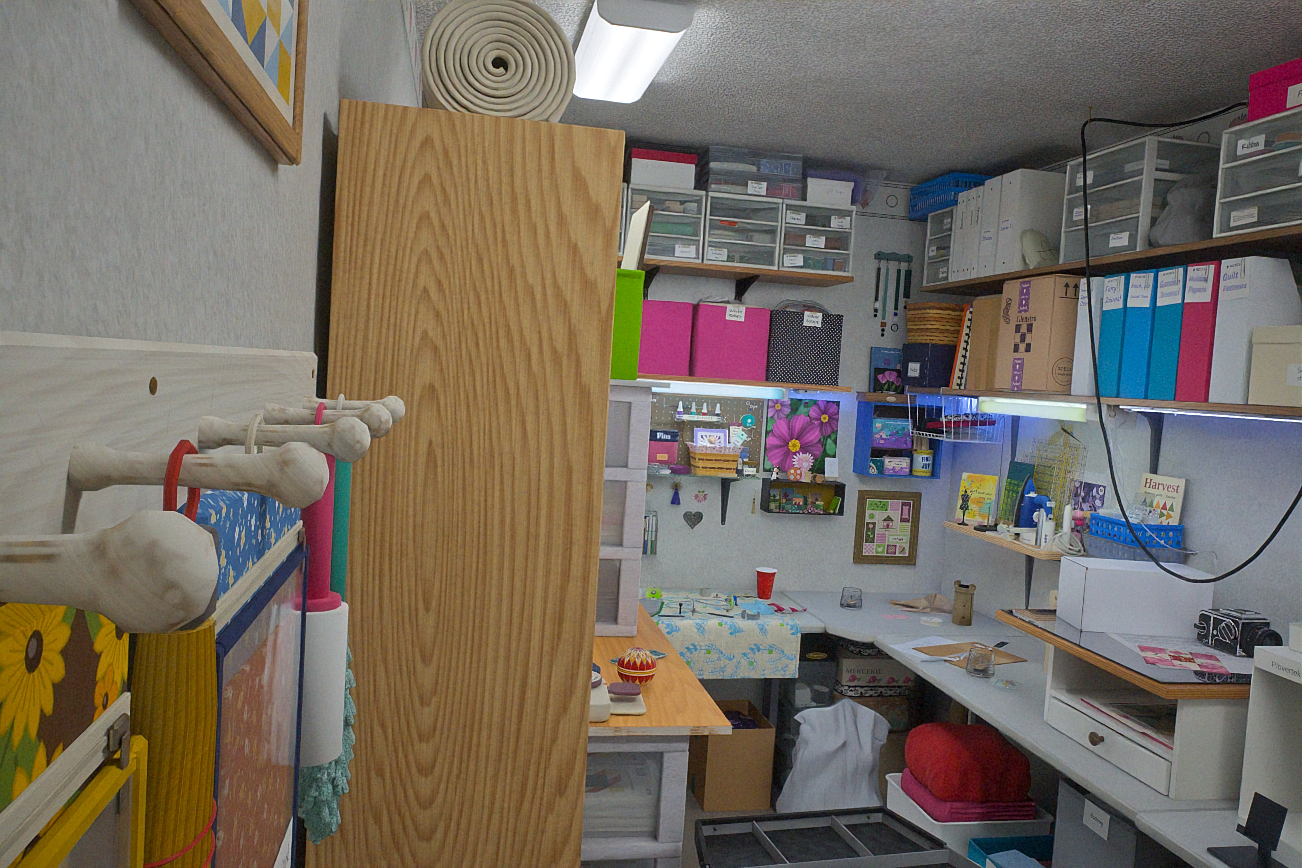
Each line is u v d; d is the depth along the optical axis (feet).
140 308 1.500
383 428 2.204
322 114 3.203
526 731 3.466
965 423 11.549
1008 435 11.713
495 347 3.356
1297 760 6.543
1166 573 7.923
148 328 1.543
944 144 10.536
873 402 12.256
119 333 1.413
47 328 1.167
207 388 1.664
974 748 9.601
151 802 1.074
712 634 10.684
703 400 12.298
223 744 1.397
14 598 0.594
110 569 0.586
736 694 12.645
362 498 3.303
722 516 12.441
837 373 11.640
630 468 7.656
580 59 7.962
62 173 1.187
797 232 11.424
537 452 3.408
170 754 1.090
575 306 3.400
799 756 10.612
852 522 12.801
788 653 10.870
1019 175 10.099
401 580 3.346
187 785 1.103
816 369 11.570
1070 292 9.219
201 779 1.132
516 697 3.451
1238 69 7.653
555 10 7.330
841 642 12.165
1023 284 9.673
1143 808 6.519
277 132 2.193
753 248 11.673
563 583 3.457
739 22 7.334
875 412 12.745
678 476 12.300
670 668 6.981
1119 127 9.463
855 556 12.770
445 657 3.393
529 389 3.388
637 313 7.681
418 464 3.331
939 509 13.032
